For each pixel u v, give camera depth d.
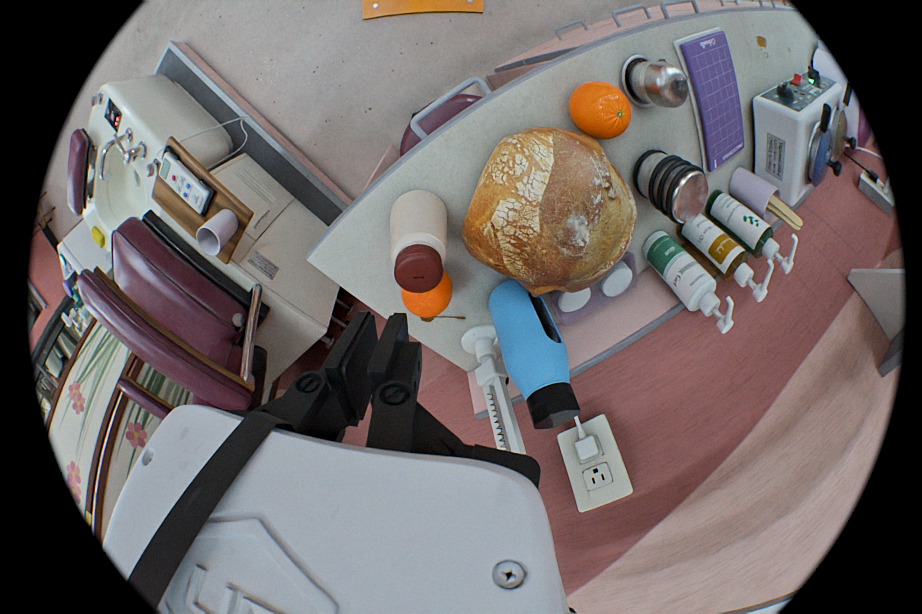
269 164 0.754
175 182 0.296
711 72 0.144
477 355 0.411
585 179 0.186
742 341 0.236
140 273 0.286
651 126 0.222
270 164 0.756
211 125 0.489
